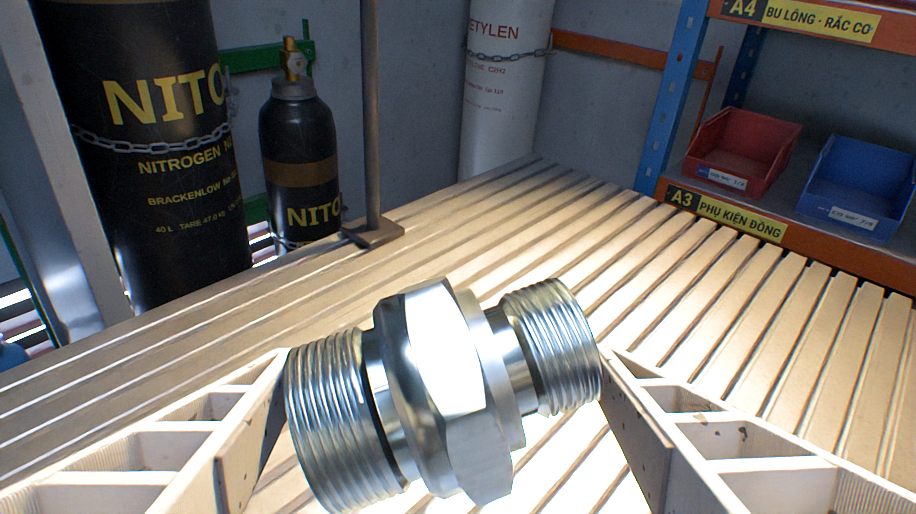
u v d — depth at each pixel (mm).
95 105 689
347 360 92
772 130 977
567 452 433
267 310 552
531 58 1361
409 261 649
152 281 848
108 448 72
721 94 1276
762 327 592
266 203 1186
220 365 484
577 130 1566
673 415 81
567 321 96
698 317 609
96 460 70
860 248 772
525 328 96
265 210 1160
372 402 89
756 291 673
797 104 1181
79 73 667
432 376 85
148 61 678
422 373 85
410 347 88
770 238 848
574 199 840
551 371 95
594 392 98
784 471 67
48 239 671
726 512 59
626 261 687
